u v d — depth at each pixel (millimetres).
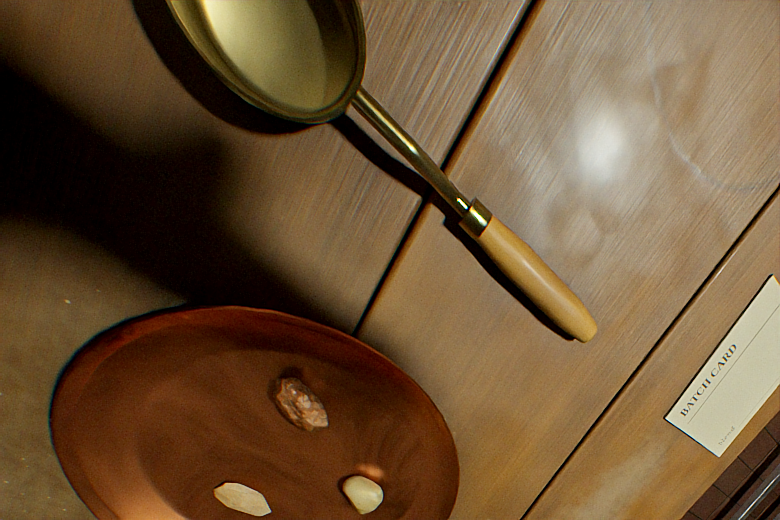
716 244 210
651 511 321
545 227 175
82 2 100
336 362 171
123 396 147
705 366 253
